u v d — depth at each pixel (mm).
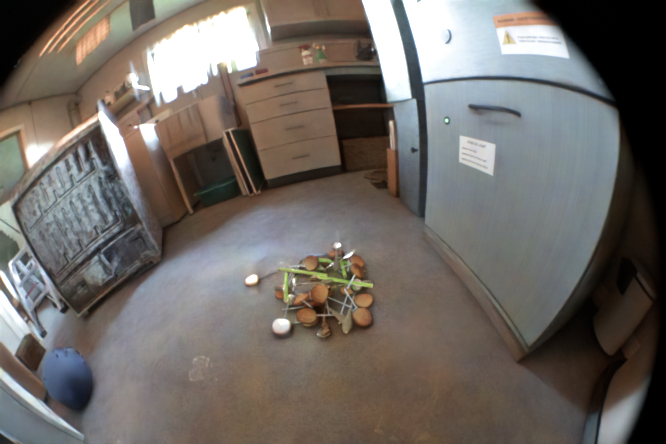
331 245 681
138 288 851
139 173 1150
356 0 556
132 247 883
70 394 307
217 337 529
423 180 645
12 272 479
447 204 480
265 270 715
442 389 311
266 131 1199
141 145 1012
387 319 468
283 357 451
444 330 404
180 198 1529
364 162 1484
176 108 1332
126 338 591
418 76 405
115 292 901
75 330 721
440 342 386
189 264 887
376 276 584
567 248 137
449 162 405
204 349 505
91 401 380
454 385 308
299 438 310
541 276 208
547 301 195
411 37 293
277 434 322
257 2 662
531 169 170
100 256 763
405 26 262
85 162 500
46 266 516
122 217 771
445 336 392
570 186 99
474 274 430
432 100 344
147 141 1032
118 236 806
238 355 475
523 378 245
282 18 733
